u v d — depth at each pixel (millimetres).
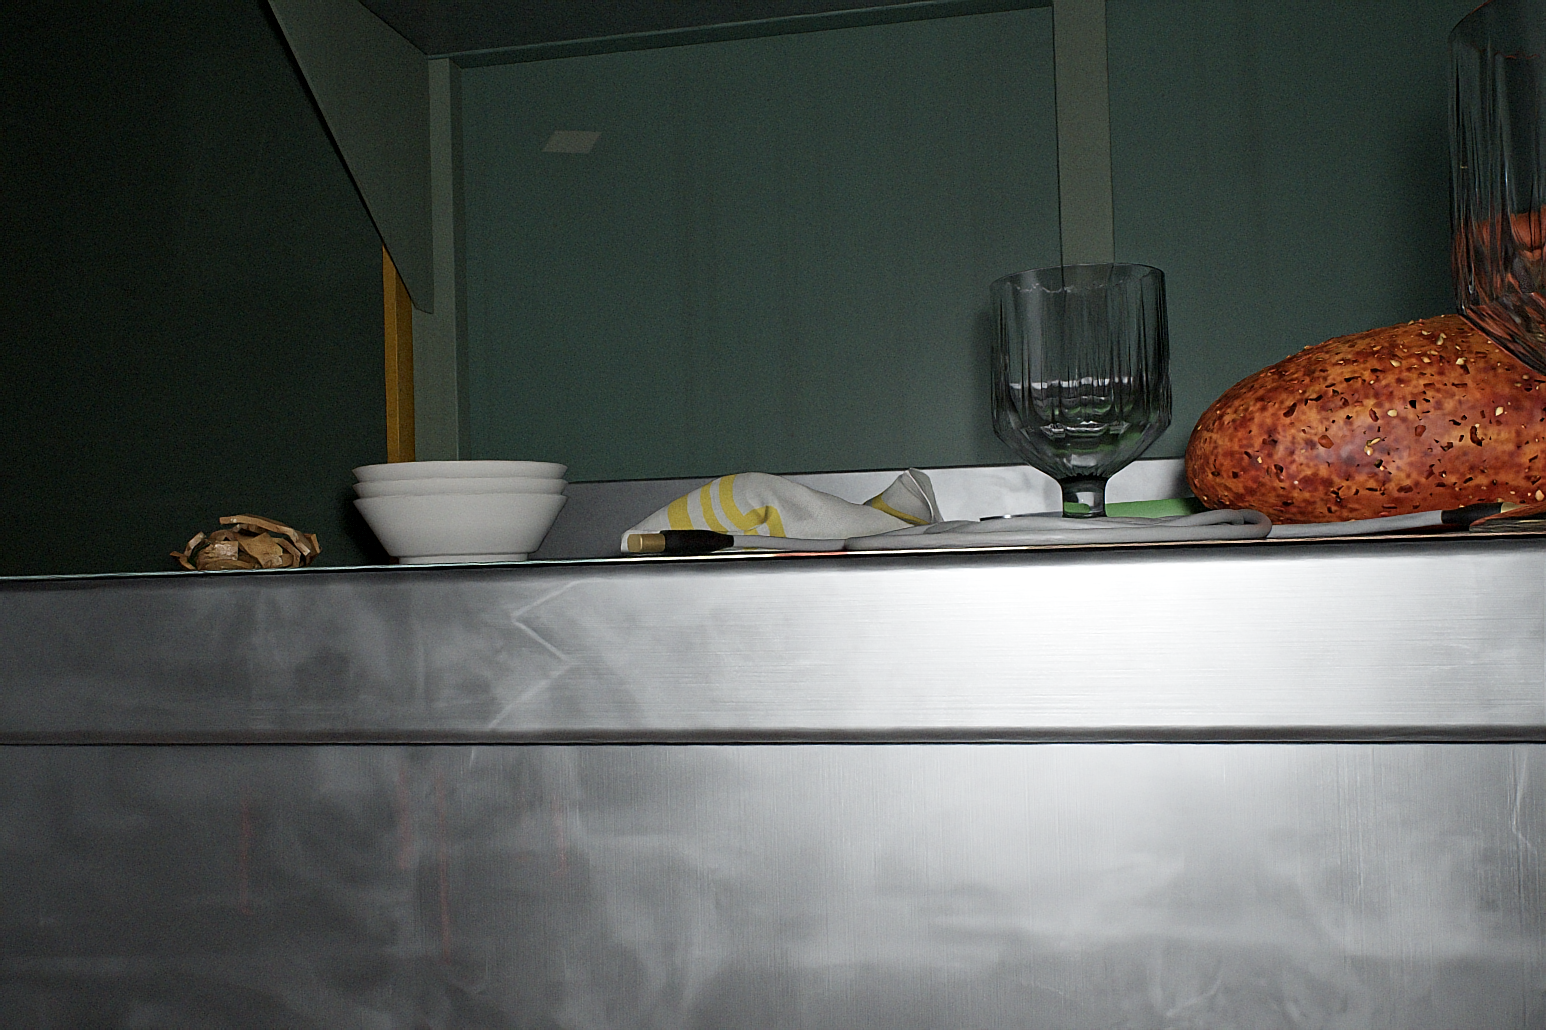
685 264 1114
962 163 1071
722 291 1108
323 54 962
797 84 1098
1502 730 264
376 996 322
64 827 339
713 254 1110
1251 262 1027
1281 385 470
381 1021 321
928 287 1075
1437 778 277
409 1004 320
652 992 309
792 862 303
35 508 1175
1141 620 277
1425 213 1003
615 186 1127
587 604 301
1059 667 280
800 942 302
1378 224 1010
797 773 303
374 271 1116
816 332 1092
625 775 311
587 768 312
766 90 1103
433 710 307
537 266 1139
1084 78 1027
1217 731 274
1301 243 1020
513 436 1141
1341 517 464
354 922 323
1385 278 1008
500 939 316
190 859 332
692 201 1114
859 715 288
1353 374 458
